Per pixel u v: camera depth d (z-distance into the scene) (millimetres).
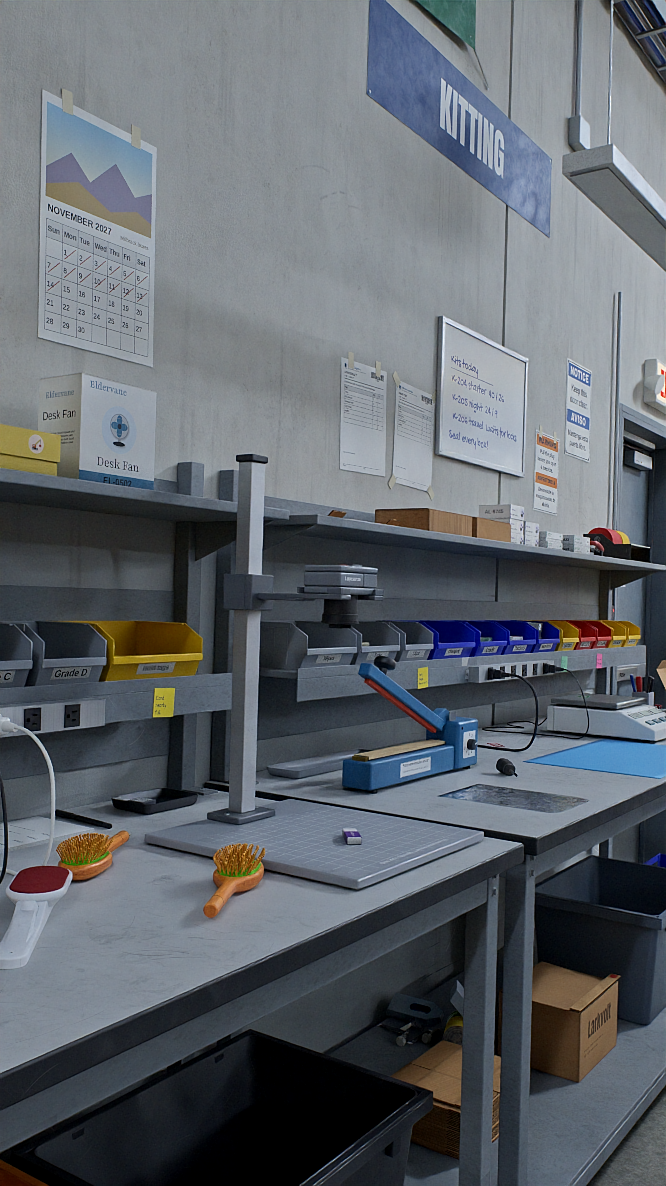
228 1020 1108
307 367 2421
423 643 2586
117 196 1912
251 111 2232
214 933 1181
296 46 2362
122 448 1675
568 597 3805
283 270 2337
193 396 2096
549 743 2890
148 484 1725
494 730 3123
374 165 2647
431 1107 1674
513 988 1764
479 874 1536
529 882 1766
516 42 3342
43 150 1768
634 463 4737
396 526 2264
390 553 2748
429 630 2577
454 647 2664
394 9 2710
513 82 3329
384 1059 2466
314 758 2389
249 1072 1862
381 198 2678
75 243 1831
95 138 1865
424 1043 2561
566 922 2813
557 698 3116
